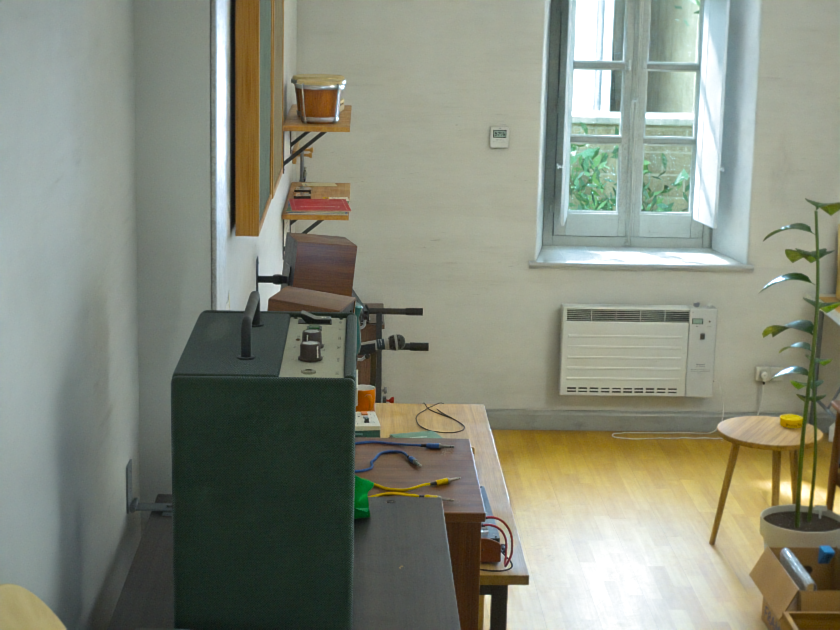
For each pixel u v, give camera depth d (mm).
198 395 1600
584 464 7500
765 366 7996
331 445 1615
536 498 7016
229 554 1636
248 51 3766
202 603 1646
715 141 7930
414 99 7681
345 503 1628
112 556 2048
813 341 5804
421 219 7803
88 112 1820
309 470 1620
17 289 1454
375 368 6696
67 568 1726
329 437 1613
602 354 7862
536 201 7802
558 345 7954
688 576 6162
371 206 7782
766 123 7754
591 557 6339
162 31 2173
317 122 6367
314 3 7572
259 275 5024
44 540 1596
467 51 7640
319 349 1692
